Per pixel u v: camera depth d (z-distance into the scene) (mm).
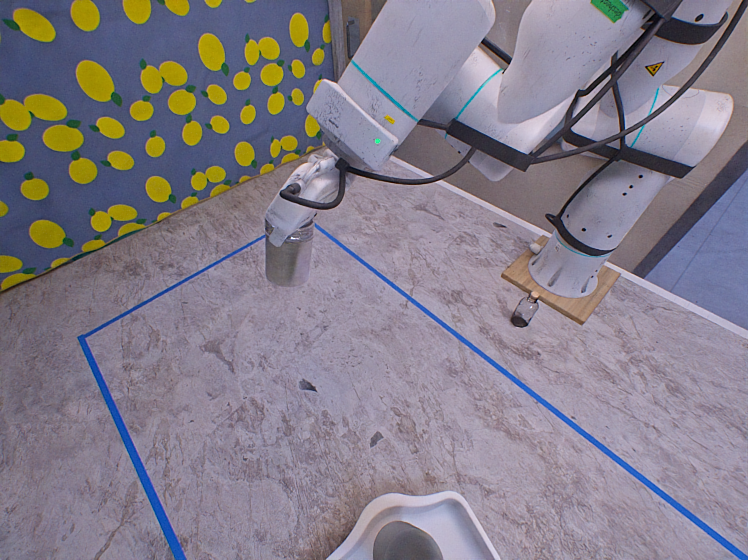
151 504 549
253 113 1051
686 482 550
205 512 540
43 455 602
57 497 559
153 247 958
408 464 578
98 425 634
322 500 546
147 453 600
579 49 328
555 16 324
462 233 963
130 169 910
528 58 350
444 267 878
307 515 534
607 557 491
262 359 716
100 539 520
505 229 970
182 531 524
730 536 503
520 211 1845
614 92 494
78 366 717
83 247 939
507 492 547
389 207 1052
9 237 811
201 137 990
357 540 467
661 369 679
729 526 511
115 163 876
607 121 531
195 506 545
